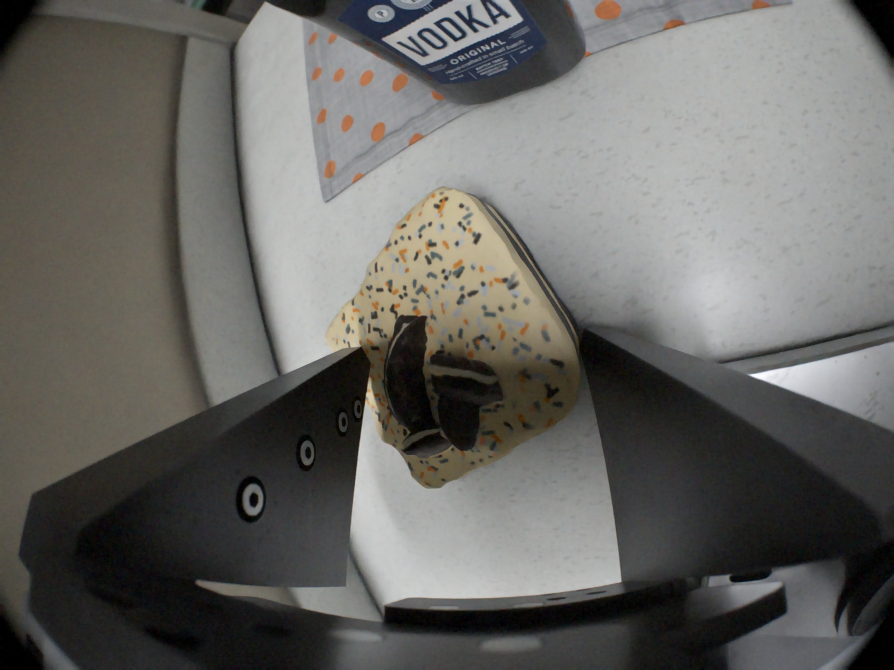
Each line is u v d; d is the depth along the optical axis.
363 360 0.111
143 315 0.176
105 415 0.139
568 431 0.123
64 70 0.114
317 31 0.173
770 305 0.077
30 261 0.110
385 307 0.111
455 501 0.160
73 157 0.136
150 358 0.174
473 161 0.129
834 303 0.062
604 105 0.097
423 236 0.097
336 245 0.182
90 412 0.132
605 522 0.118
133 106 0.178
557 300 0.107
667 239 0.095
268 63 0.214
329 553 0.069
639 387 0.063
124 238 0.171
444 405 0.095
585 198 0.108
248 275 0.237
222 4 0.748
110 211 0.163
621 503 0.071
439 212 0.093
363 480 0.199
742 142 0.073
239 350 0.216
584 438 0.120
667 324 0.099
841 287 0.060
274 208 0.217
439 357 0.090
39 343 0.111
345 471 0.087
